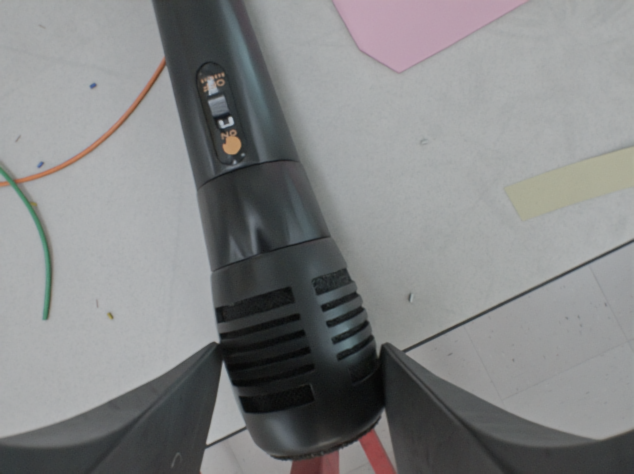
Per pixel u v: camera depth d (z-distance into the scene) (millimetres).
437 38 169
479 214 171
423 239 173
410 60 170
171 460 97
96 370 182
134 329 180
